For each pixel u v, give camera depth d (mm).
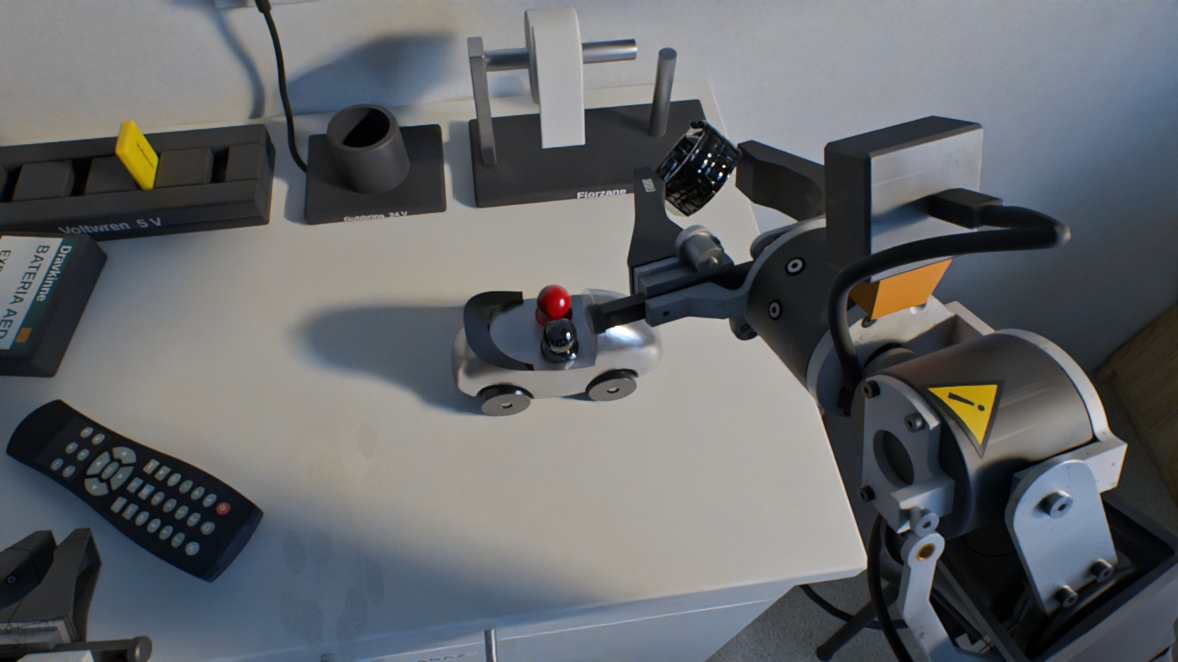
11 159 629
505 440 544
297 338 585
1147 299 1319
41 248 585
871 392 235
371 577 494
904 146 220
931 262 239
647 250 319
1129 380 1460
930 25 728
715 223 649
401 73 689
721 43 711
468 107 716
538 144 674
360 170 620
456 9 641
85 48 623
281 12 620
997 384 223
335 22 635
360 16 634
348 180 636
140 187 618
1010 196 992
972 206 214
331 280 613
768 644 1302
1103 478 223
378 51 665
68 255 582
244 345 581
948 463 219
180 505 493
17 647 355
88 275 594
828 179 238
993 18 732
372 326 591
